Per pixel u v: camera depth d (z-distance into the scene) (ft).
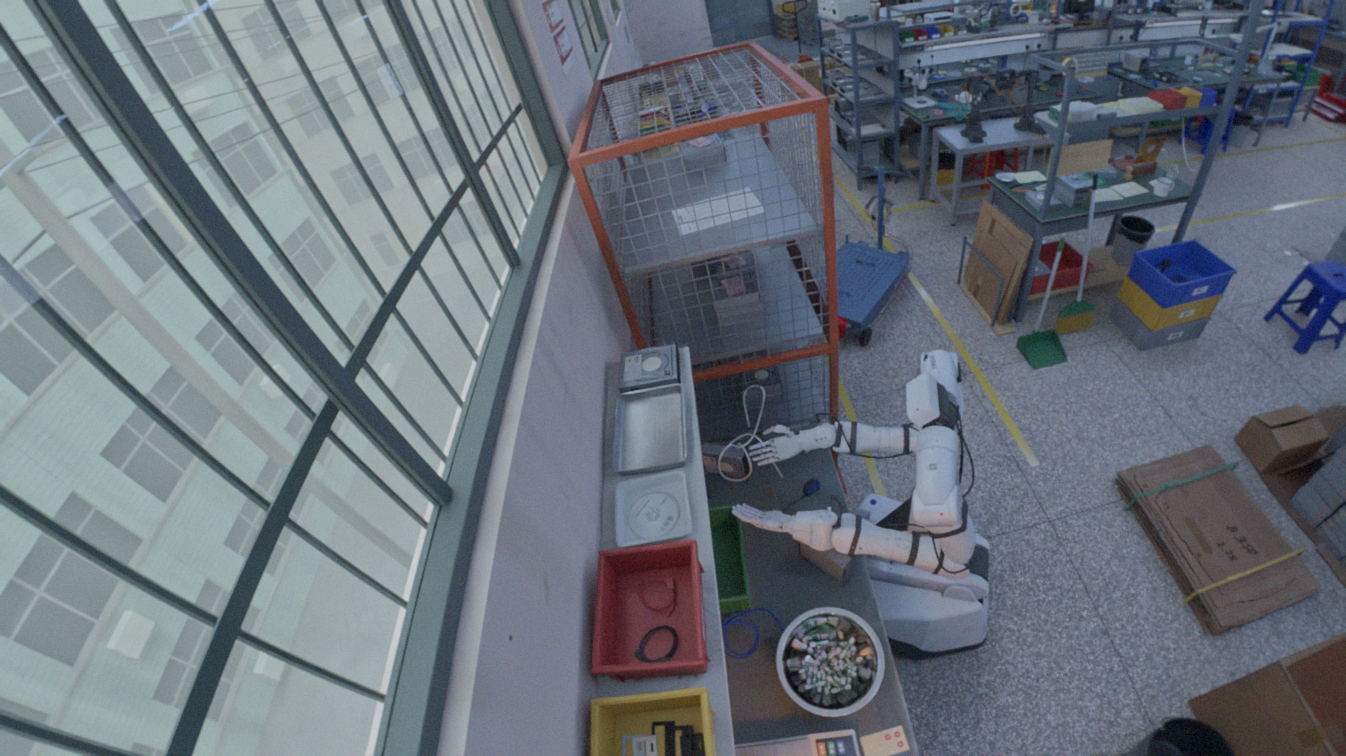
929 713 5.494
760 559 5.179
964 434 8.217
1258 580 4.795
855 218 13.845
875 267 11.127
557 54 5.487
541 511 2.772
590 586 3.235
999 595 6.241
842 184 15.438
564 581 2.847
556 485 3.075
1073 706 4.976
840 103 15.236
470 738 1.624
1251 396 6.835
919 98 13.092
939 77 13.977
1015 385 8.602
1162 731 4.216
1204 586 5.045
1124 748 4.445
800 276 7.382
